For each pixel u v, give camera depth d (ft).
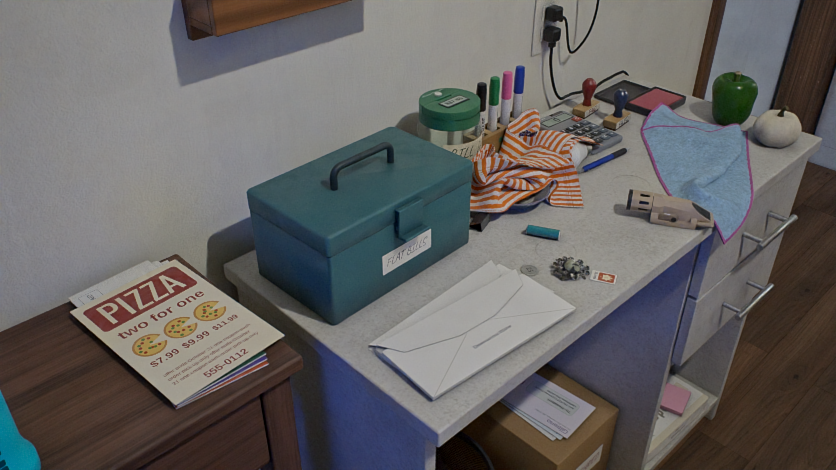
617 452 5.149
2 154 2.653
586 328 3.172
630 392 4.829
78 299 2.932
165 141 3.087
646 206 3.707
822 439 5.762
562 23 4.714
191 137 3.165
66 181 2.859
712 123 4.688
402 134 3.570
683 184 4.007
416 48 3.893
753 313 6.997
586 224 3.734
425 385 2.775
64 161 2.822
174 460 2.527
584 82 4.680
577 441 4.715
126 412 2.489
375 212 3.001
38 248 2.889
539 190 3.833
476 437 5.104
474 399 2.763
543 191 3.879
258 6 2.863
